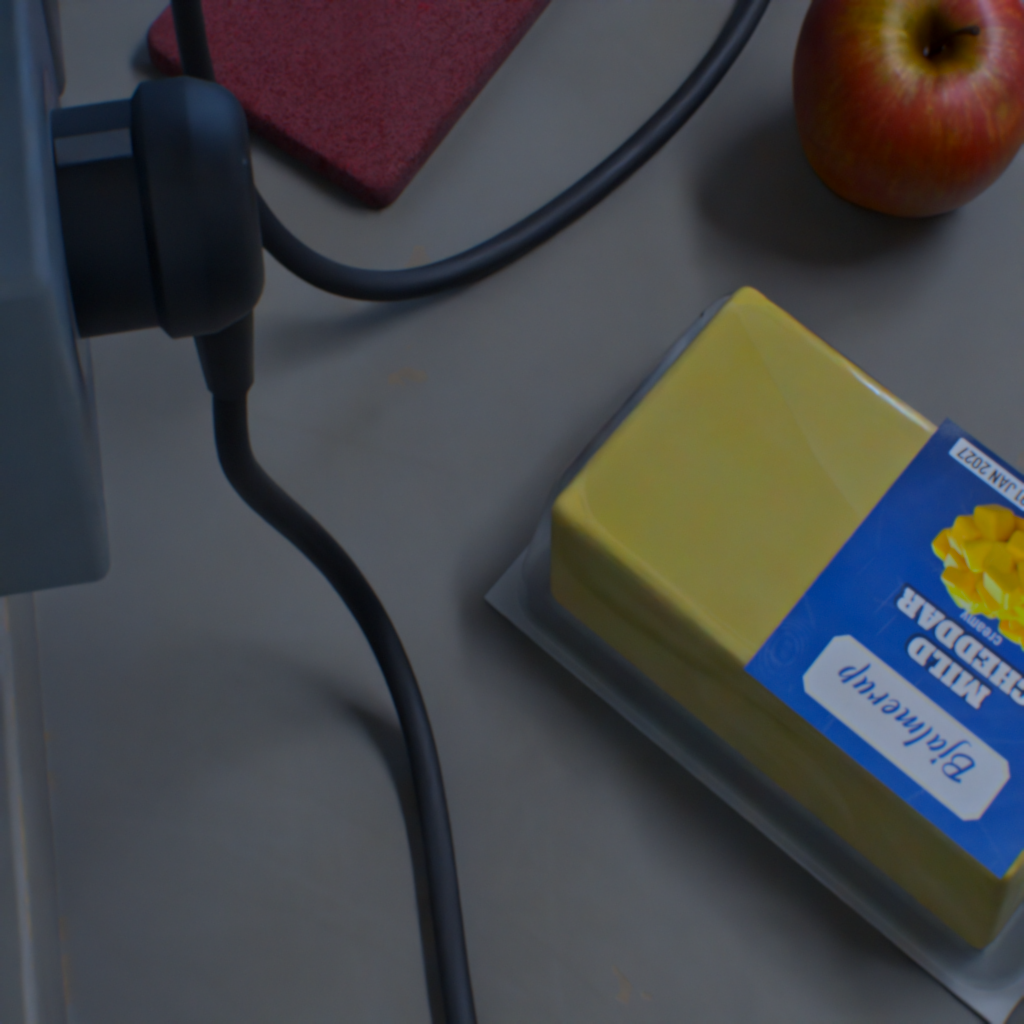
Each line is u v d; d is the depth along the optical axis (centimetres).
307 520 62.4
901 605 64.2
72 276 50.3
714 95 76.0
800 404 66.7
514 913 65.2
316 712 67.6
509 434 71.1
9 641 61.8
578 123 75.6
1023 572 64.6
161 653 68.3
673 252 73.7
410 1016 64.1
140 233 50.2
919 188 70.3
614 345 72.3
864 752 62.6
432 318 72.7
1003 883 61.7
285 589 69.1
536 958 64.7
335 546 63.9
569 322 72.7
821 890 65.5
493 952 64.8
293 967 64.6
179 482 70.5
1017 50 69.9
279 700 67.7
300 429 71.2
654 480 65.8
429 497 70.3
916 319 72.7
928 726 62.8
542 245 73.8
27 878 59.3
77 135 50.5
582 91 76.1
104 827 66.2
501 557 69.5
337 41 75.7
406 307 72.9
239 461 57.8
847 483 65.7
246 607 68.9
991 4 69.8
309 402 71.6
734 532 65.1
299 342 72.4
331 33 75.8
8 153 47.3
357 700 67.7
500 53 75.8
